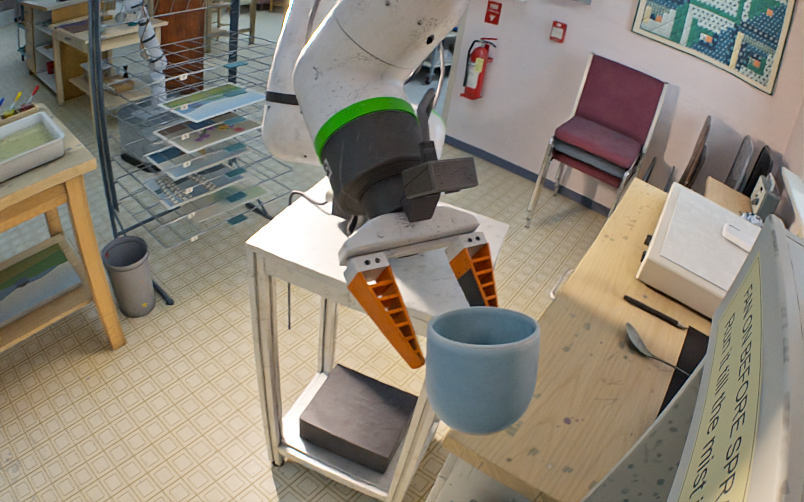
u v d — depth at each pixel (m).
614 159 2.103
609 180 2.240
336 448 1.191
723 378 0.165
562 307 0.748
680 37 2.123
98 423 1.252
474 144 3.268
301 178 2.719
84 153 1.156
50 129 1.183
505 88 2.960
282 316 1.823
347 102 0.425
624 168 2.160
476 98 3.019
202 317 1.743
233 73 2.075
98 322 1.603
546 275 2.269
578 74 2.624
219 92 1.846
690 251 0.830
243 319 1.774
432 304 0.773
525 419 0.558
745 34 1.870
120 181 2.447
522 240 2.497
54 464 1.071
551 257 2.402
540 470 0.495
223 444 1.316
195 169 1.722
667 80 2.294
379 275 0.406
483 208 2.715
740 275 0.219
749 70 1.931
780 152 1.983
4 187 0.962
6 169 0.976
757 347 0.141
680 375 0.637
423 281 0.818
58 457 1.097
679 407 0.271
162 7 3.077
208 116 1.629
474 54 2.863
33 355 1.383
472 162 0.367
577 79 2.641
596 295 0.784
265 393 1.088
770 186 1.515
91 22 1.411
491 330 0.400
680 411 0.271
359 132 0.416
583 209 2.891
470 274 0.423
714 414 0.152
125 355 1.510
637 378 0.629
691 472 0.138
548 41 2.652
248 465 1.273
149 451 1.227
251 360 1.618
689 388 0.262
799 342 0.116
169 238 2.103
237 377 1.544
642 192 1.176
